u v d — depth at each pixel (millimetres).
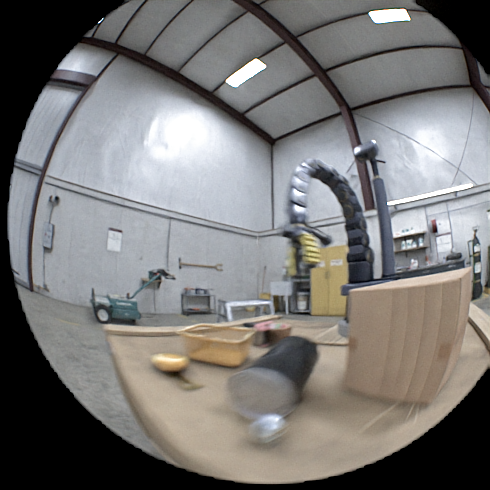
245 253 6421
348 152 6313
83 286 2624
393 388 186
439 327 165
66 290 2224
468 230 2930
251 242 6707
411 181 4826
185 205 5140
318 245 5530
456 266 2625
